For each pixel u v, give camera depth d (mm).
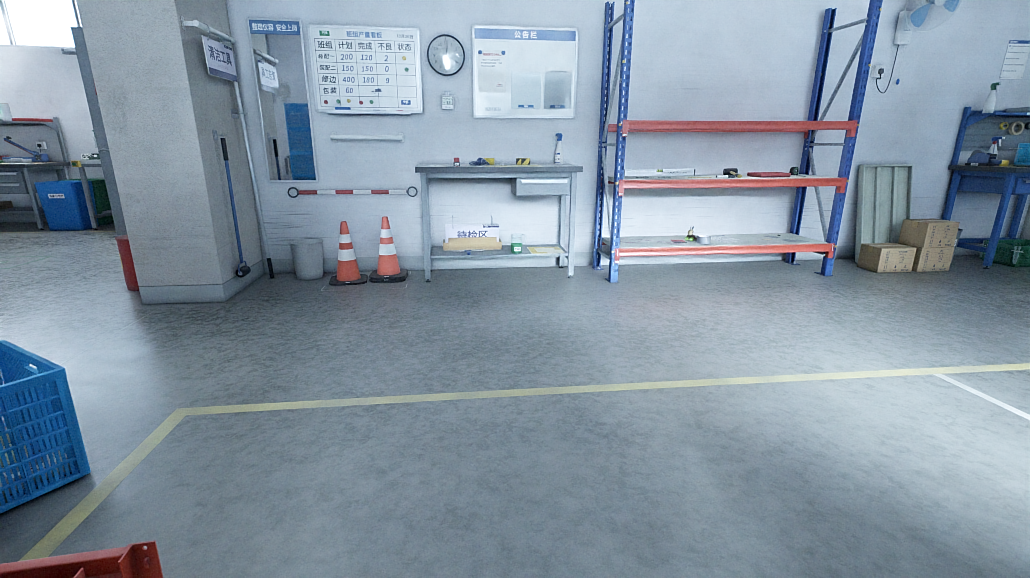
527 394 2126
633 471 1631
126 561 842
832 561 1289
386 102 3826
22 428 1464
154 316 3076
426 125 3917
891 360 2478
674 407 2027
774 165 4340
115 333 2804
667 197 4304
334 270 4136
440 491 1536
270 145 3815
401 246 4148
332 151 3888
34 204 5949
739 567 1267
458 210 4123
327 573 1246
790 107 4220
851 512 1459
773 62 4104
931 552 1321
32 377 1458
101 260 4518
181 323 2958
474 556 1296
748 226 4464
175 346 2626
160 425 1895
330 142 3869
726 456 1712
